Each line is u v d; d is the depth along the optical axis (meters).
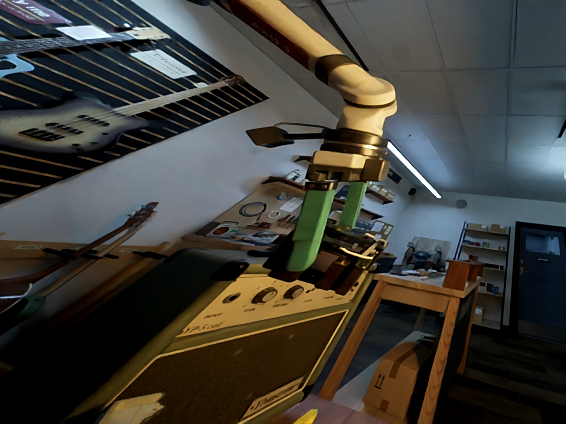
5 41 0.816
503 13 1.182
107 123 1.035
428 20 1.278
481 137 2.422
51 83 0.957
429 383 0.863
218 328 0.243
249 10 0.163
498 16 1.201
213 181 1.516
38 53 0.920
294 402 0.313
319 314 0.352
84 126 0.986
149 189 1.250
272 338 0.291
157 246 1.289
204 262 0.261
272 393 0.290
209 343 0.231
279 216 1.968
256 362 0.274
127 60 1.129
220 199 1.562
